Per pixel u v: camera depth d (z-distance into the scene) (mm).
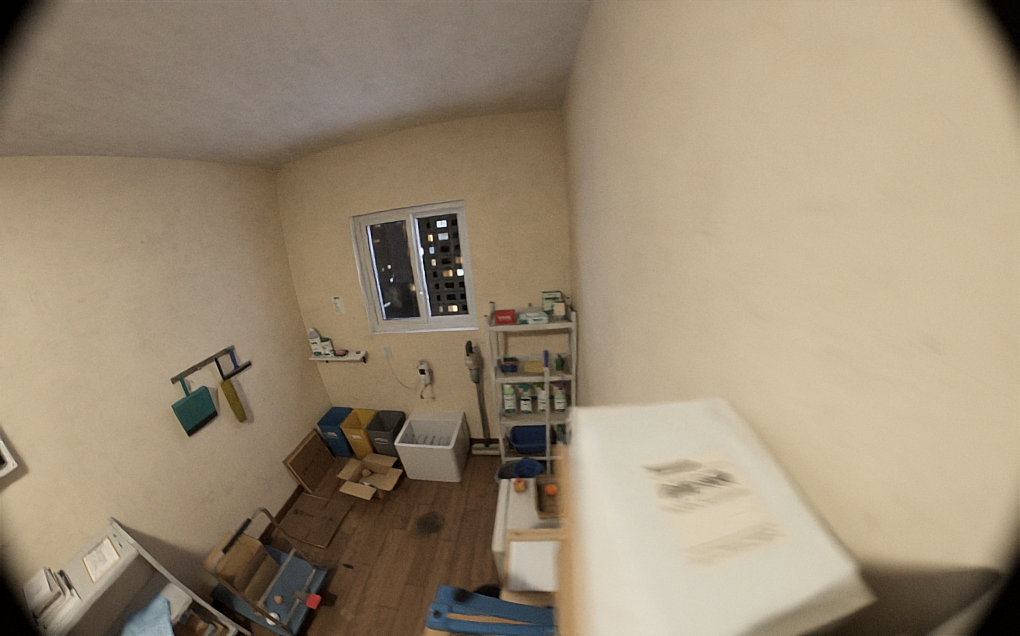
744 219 280
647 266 616
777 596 95
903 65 62
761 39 172
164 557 700
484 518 1759
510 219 1887
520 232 1910
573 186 1520
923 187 77
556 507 1330
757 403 269
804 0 107
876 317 126
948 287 70
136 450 765
